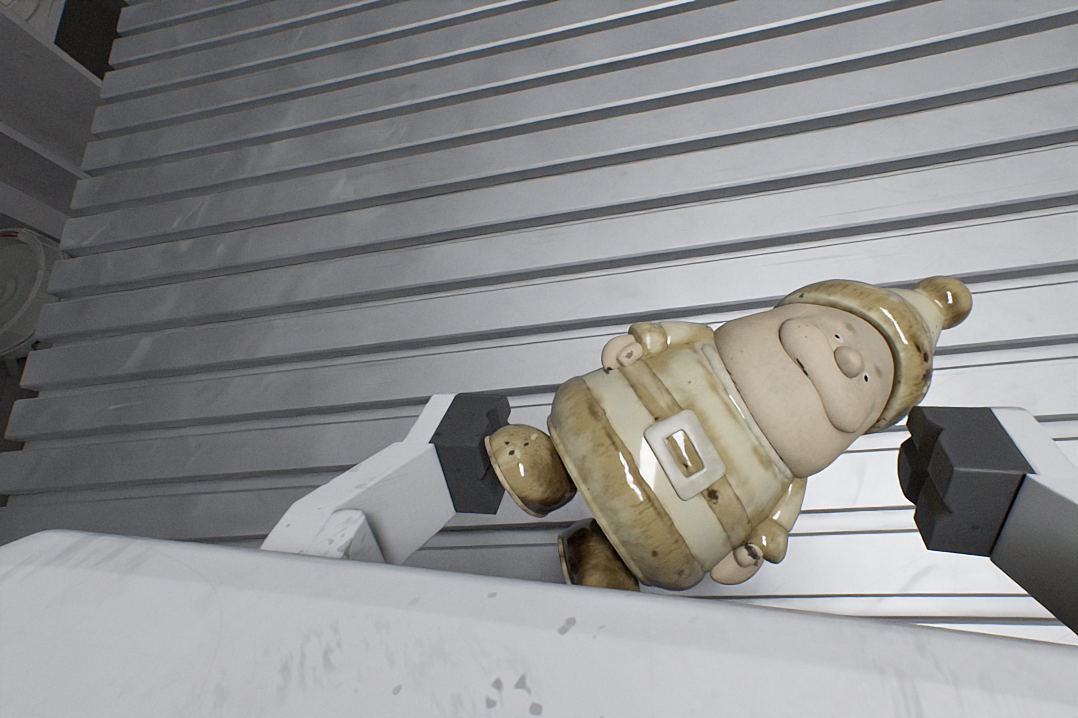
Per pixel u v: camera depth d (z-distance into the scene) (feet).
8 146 4.144
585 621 0.187
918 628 0.174
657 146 1.043
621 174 1.035
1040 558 0.255
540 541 0.904
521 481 0.301
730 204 0.968
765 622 0.180
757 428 0.300
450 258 1.063
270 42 1.377
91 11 4.791
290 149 1.249
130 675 0.192
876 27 1.010
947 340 0.823
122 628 0.208
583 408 0.312
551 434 0.328
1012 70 0.928
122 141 1.385
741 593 0.782
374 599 0.204
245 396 1.072
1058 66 0.913
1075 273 0.850
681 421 0.294
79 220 1.330
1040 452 0.260
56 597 0.225
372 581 0.213
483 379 0.971
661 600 0.192
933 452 0.280
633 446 0.294
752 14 1.080
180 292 1.191
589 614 0.189
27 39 3.405
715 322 0.912
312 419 1.068
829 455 0.310
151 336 1.172
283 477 1.044
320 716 0.172
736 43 1.097
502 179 1.121
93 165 1.381
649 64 1.099
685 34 1.101
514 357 0.970
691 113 1.042
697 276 0.941
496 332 0.999
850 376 0.294
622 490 0.288
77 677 0.194
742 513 0.300
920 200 0.896
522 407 0.939
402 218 1.118
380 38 1.313
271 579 0.218
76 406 1.157
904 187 0.908
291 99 1.335
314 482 1.026
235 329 1.127
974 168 0.892
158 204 1.289
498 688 0.171
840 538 0.776
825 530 0.817
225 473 1.029
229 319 1.179
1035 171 0.870
